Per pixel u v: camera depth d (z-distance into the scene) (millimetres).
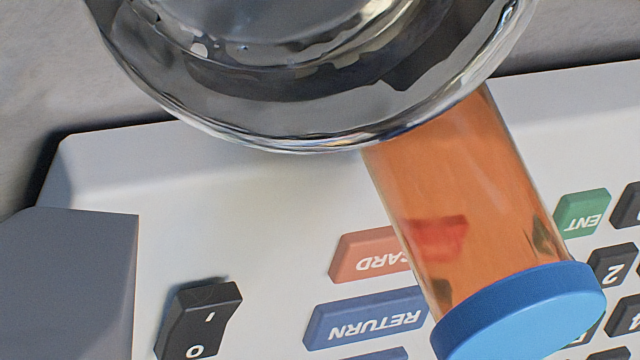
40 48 384
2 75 388
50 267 168
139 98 420
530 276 370
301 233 456
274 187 436
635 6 477
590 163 494
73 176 409
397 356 518
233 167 426
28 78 393
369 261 471
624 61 496
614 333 569
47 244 172
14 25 372
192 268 445
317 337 488
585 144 486
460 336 372
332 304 485
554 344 396
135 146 419
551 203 501
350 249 463
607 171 502
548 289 369
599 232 525
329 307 484
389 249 472
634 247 537
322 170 440
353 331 494
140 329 455
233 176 426
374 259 472
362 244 464
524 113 471
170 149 422
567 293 369
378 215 465
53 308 161
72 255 171
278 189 437
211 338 462
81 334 157
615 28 485
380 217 467
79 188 408
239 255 450
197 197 425
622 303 562
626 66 495
